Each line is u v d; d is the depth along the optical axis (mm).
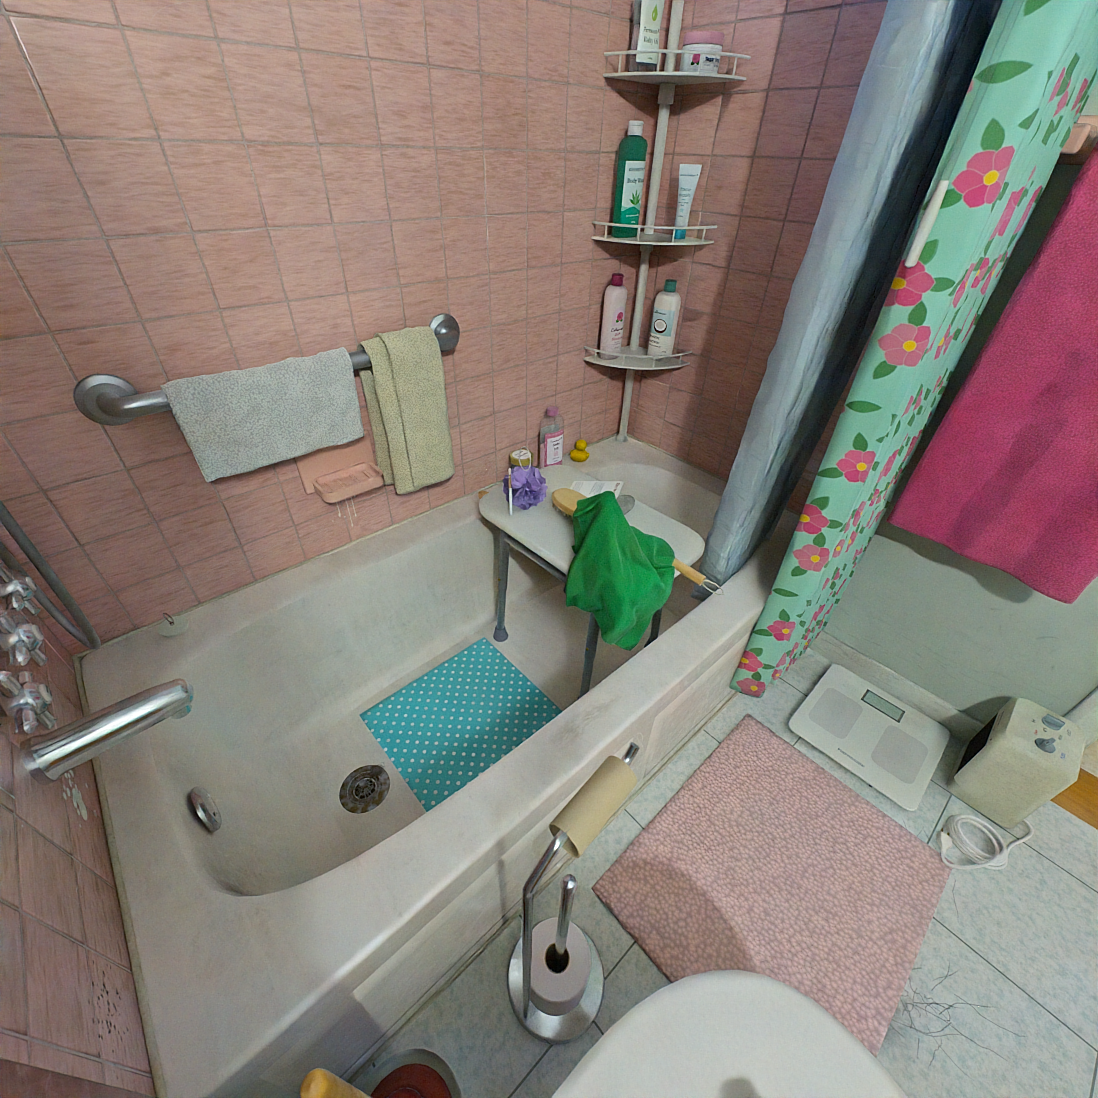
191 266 791
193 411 818
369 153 876
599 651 1409
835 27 944
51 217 673
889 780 1181
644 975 910
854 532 1031
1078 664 1052
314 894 656
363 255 947
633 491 1634
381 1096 740
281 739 1139
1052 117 656
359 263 949
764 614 1102
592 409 1599
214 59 703
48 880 522
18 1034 388
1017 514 949
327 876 674
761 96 1072
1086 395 821
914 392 834
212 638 989
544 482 1177
